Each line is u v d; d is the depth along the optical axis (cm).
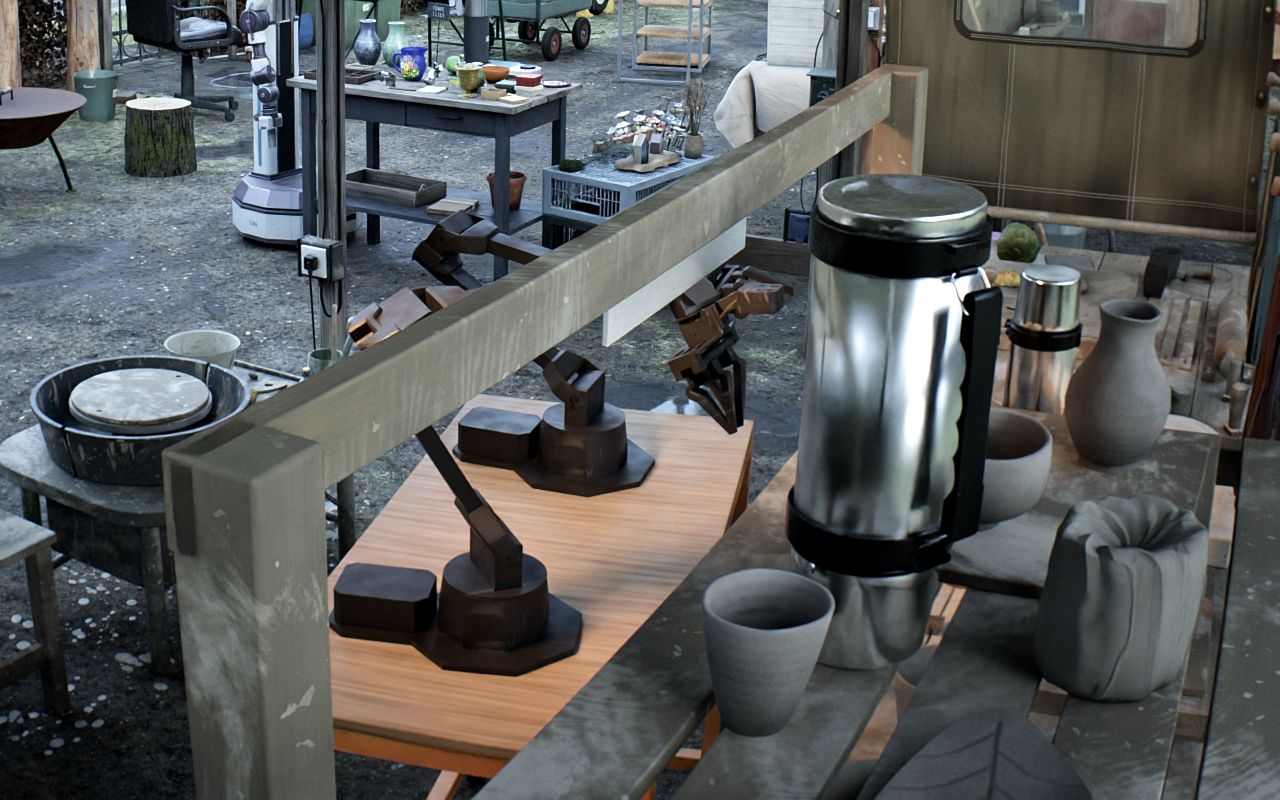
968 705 75.3
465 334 61.8
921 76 123.1
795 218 465.9
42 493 283.2
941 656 81.1
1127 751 68.3
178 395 301.9
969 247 75.5
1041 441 96.5
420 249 214.0
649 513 196.6
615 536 189.8
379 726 144.5
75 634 296.9
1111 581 72.4
